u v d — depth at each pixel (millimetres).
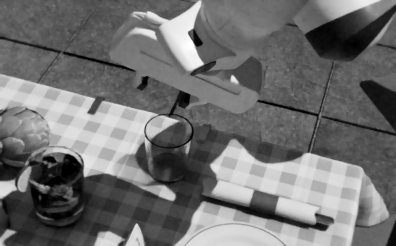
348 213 1136
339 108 2427
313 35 830
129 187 1154
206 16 805
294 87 2493
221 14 790
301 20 832
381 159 2264
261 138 2304
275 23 771
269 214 1117
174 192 1151
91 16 2730
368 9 802
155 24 855
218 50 809
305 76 2540
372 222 1303
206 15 805
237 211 1130
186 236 1090
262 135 2314
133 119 1267
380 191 2166
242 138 1245
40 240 1070
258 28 777
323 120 2379
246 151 1225
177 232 1094
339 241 1095
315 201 1153
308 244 1091
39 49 2570
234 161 1207
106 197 1137
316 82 2519
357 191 1173
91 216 1107
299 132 2333
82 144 1217
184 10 2791
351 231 1115
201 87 922
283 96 2456
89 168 1179
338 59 840
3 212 1052
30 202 1121
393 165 2248
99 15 2737
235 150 1226
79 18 2716
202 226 1105
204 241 1065
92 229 1090
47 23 2684
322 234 1106
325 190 1172
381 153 2283
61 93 1304
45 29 2657
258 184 1173
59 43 2601
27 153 1116
